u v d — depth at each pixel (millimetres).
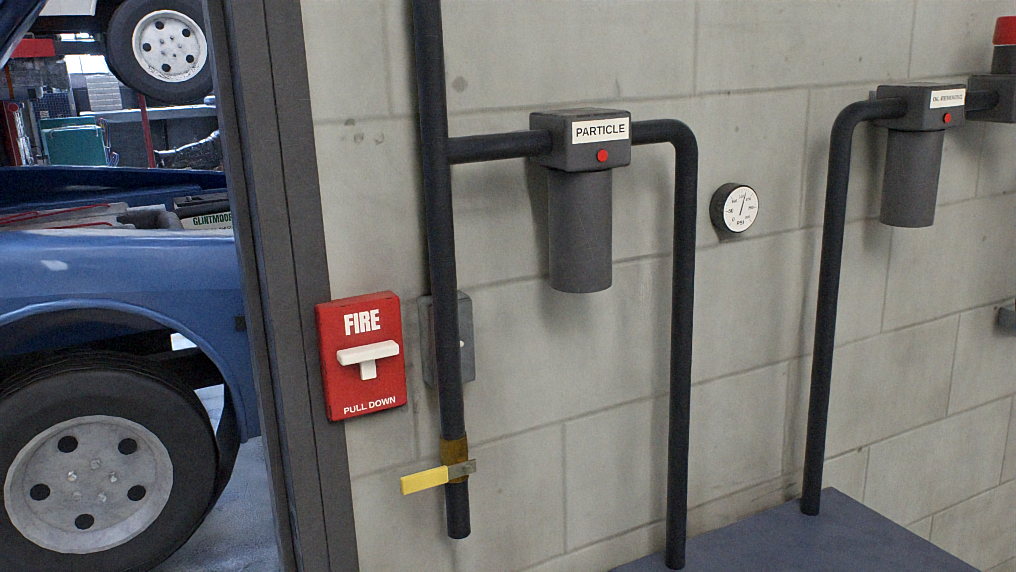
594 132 832
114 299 2020
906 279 1309
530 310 983
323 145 817
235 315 2171
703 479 1200
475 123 889
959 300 1391
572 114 825
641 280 1052
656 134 905
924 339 1372
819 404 1159
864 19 1125
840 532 1169
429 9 749
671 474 1061
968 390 1472
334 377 852
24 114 9869
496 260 944
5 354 2176
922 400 1412
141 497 2238
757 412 1220
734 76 1042
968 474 1542
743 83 1052
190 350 2543
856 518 1202
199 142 9498
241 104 774
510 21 879
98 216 2923
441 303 833
